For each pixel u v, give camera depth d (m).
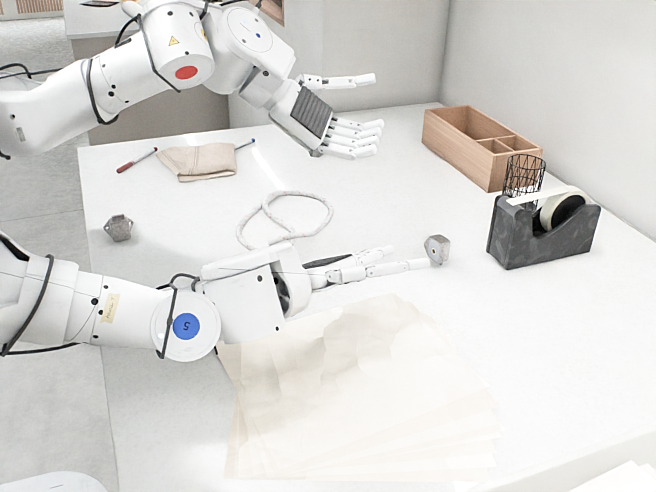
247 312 0.712
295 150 1.487
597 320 0.958
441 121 1.437
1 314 0.608
